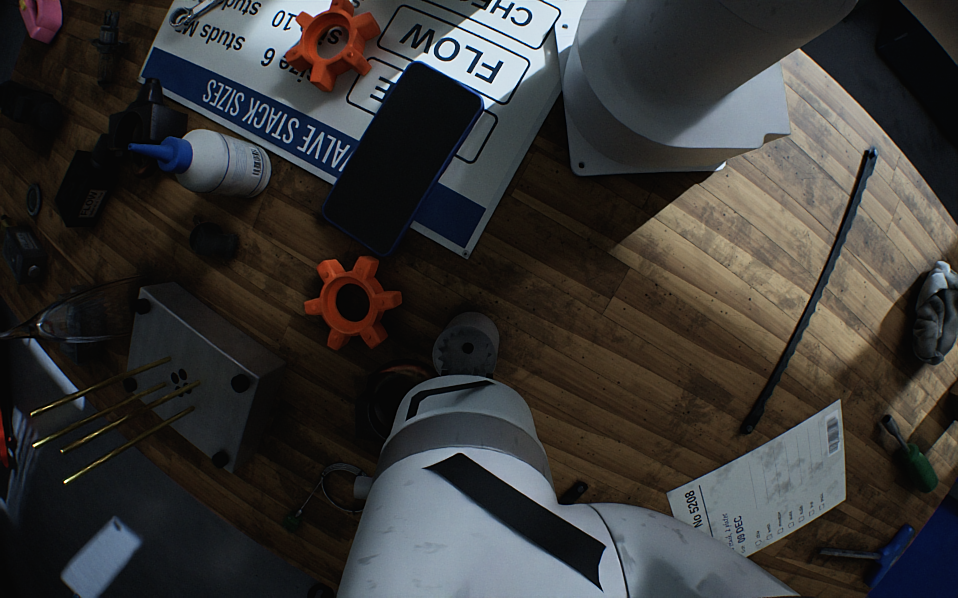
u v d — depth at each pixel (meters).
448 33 0.265
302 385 0.329
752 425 0.301
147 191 0.309
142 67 0.284
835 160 0.257
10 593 2.548
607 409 0.311
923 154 0.941
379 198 0.283
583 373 0.307
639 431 0.313
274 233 0.306
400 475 0.118
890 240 0.263
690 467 0.316
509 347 0.308
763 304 0.286
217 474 0.360
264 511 0.363
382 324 0.313
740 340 0.293
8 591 2.552
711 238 0.280
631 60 0.177
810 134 0.256
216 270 0.317
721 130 0.195
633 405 0.309
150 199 0.310
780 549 0.328
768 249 0.277
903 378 0.284
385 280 0.306
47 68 0.290
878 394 0.289
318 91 0.280
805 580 0.335
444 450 0.124
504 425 0.142
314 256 0.307
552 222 0.288
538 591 0.078
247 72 0.280
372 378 0.289
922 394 0.284
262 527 0.368
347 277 0.291
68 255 0.332
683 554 0.078
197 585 1.592
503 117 0.275
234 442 0.296
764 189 0.269
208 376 0.287
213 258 0.315
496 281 0.300
